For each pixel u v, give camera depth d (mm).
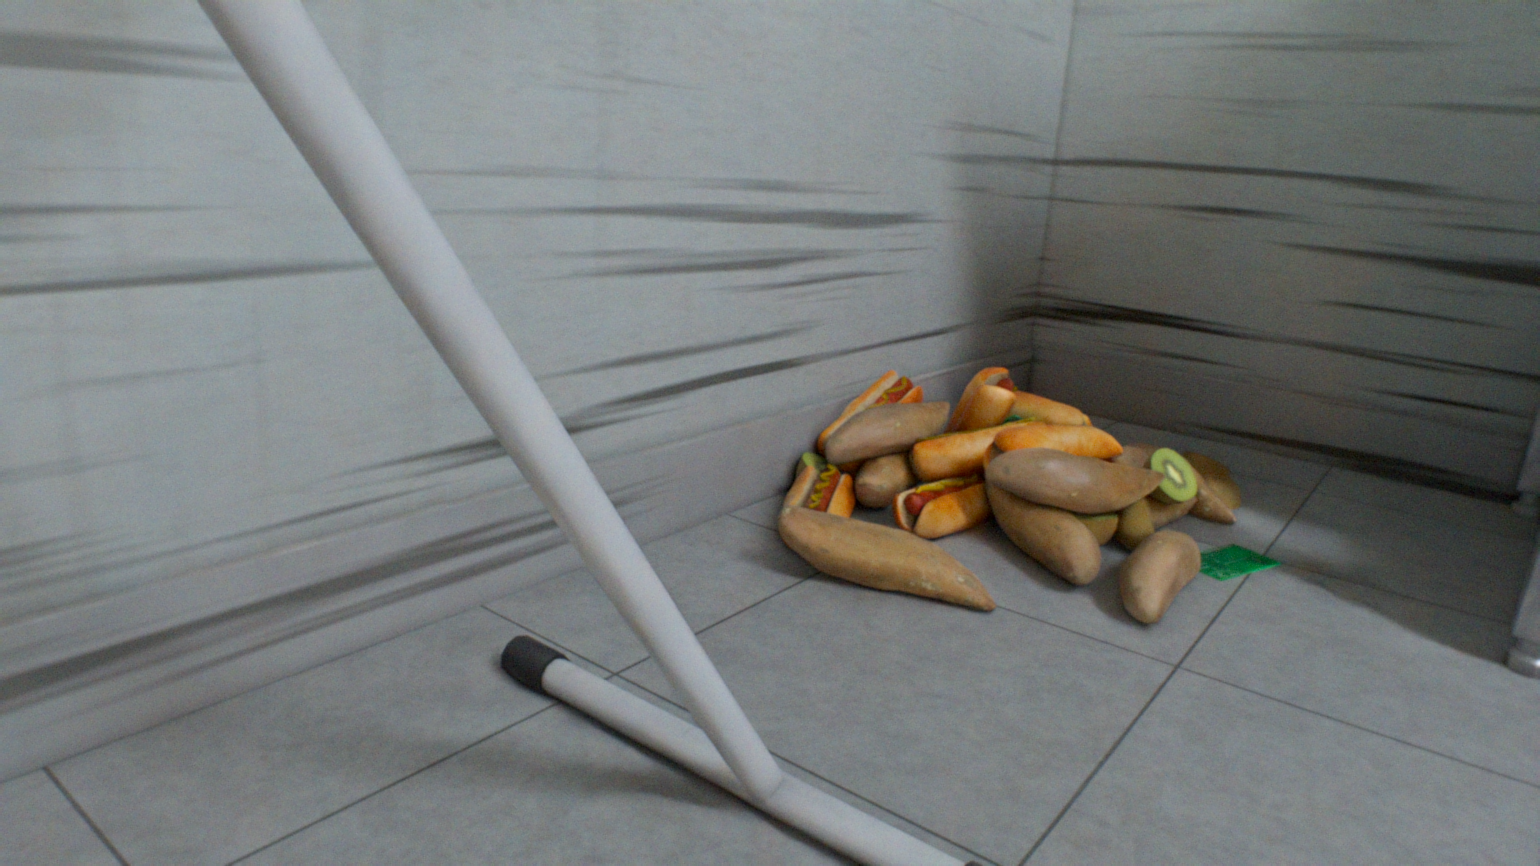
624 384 858
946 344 1335
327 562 652
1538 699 723
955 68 1194
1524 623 751
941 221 1249
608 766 579
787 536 841
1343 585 919
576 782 562
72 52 484
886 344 1205
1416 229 1224
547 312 771
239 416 595
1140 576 810
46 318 501
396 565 696
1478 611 878
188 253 551
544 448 347
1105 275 1478
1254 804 580
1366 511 1143
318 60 254
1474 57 1153
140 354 542
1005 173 1366
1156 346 1452
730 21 863
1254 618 836
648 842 517
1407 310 1247
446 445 723
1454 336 1220
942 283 1287
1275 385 1361
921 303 1253
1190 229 1392
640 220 830
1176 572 816
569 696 625
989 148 1311
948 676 709
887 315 1192
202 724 588
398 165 282
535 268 752
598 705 609
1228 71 1323
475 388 325
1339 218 1275
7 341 489
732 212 922
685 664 442
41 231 491
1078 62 1443
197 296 560
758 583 843
